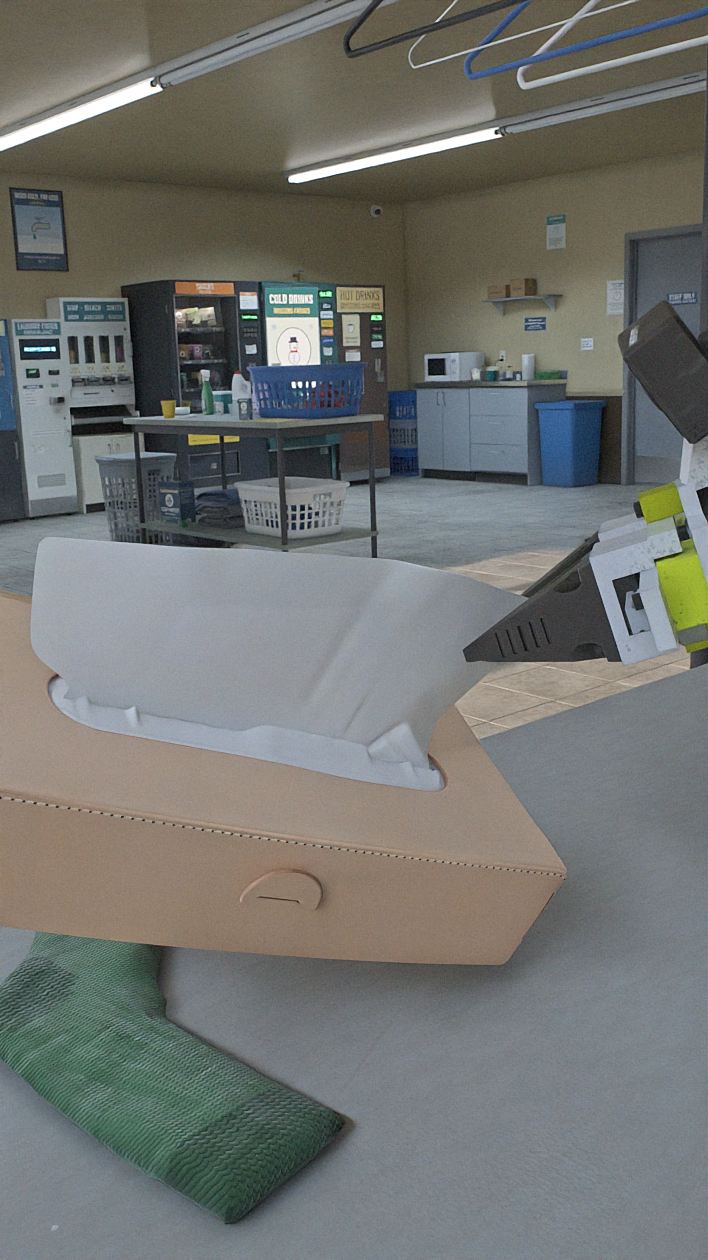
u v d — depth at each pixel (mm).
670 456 9968
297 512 6031
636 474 10262
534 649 438
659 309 428
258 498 6226
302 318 10188
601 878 619
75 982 502
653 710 906
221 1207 374
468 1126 423
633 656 410
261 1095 419
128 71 6208
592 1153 406
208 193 10296
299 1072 459
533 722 887
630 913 579
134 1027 462
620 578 407
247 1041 481
